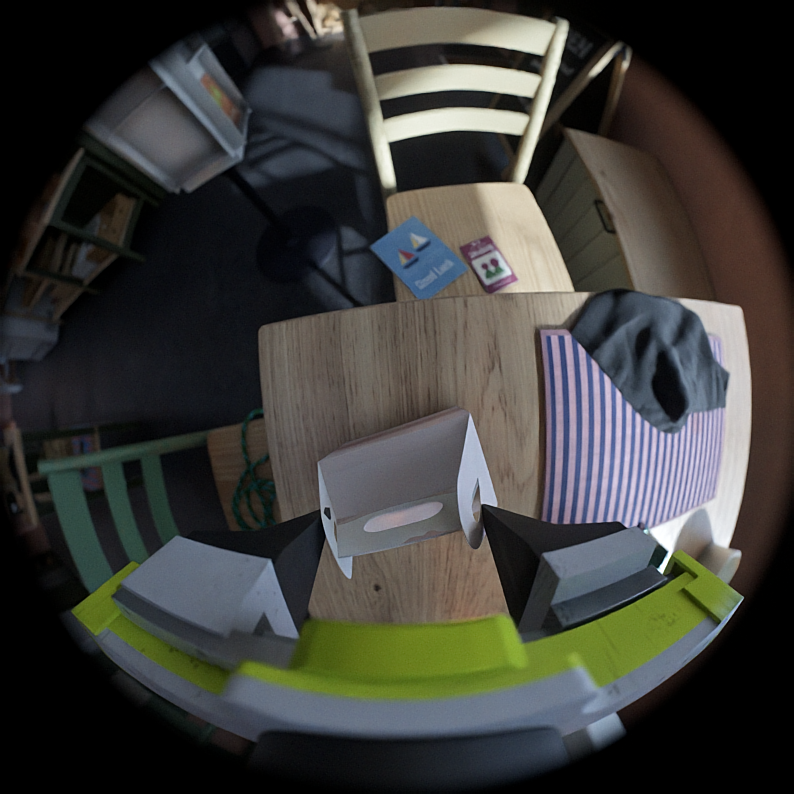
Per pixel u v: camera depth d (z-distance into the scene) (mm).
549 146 894
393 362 223
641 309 186
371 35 158
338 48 1004
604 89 343
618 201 461
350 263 981
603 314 202
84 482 805
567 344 206
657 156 428
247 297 1022
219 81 257
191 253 1061
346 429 227
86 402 1181
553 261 484
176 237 1077
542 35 125
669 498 192
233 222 1036
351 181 982
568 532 68
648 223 452
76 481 227
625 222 461
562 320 210
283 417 232
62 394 1254
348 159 984
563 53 296
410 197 511
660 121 313
